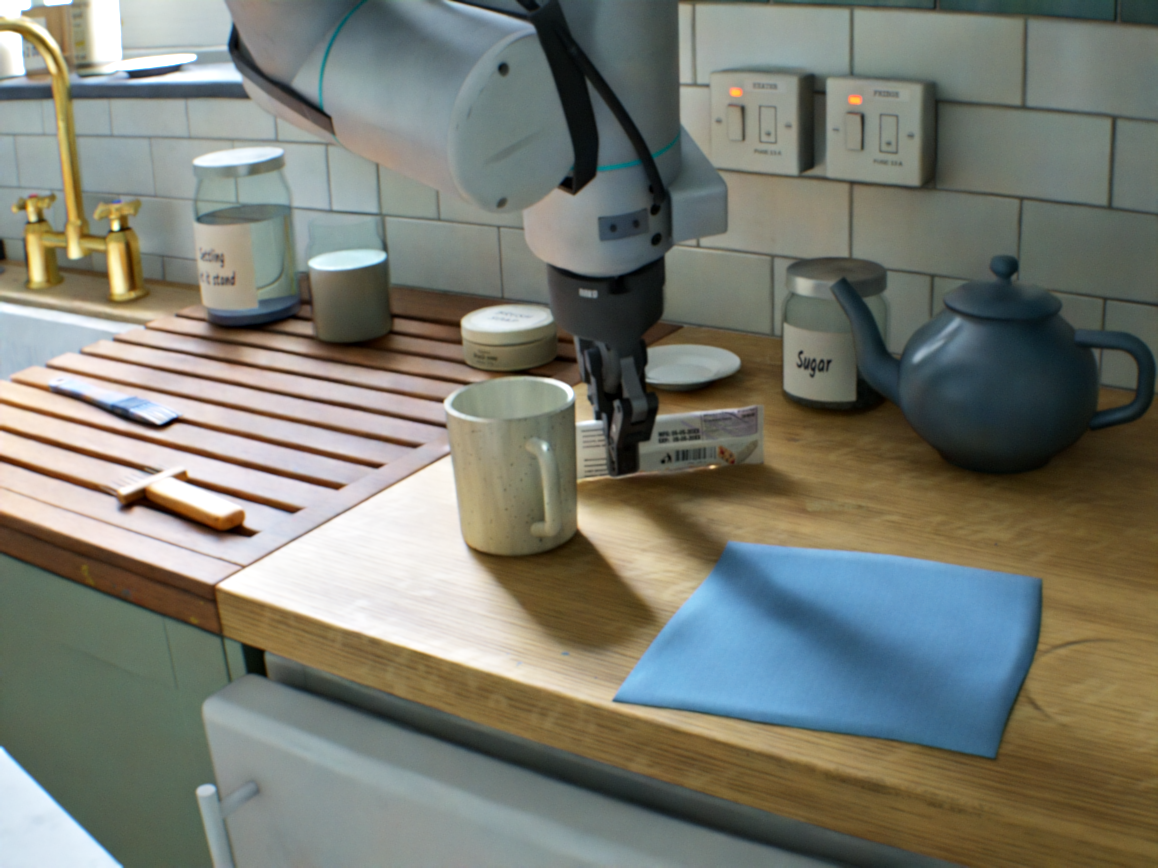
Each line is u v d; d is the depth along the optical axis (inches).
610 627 31.70
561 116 29.21
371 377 48.66
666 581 33.76
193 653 36.75
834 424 43.22
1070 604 32.20
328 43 29.36
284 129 59.67
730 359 47.54
